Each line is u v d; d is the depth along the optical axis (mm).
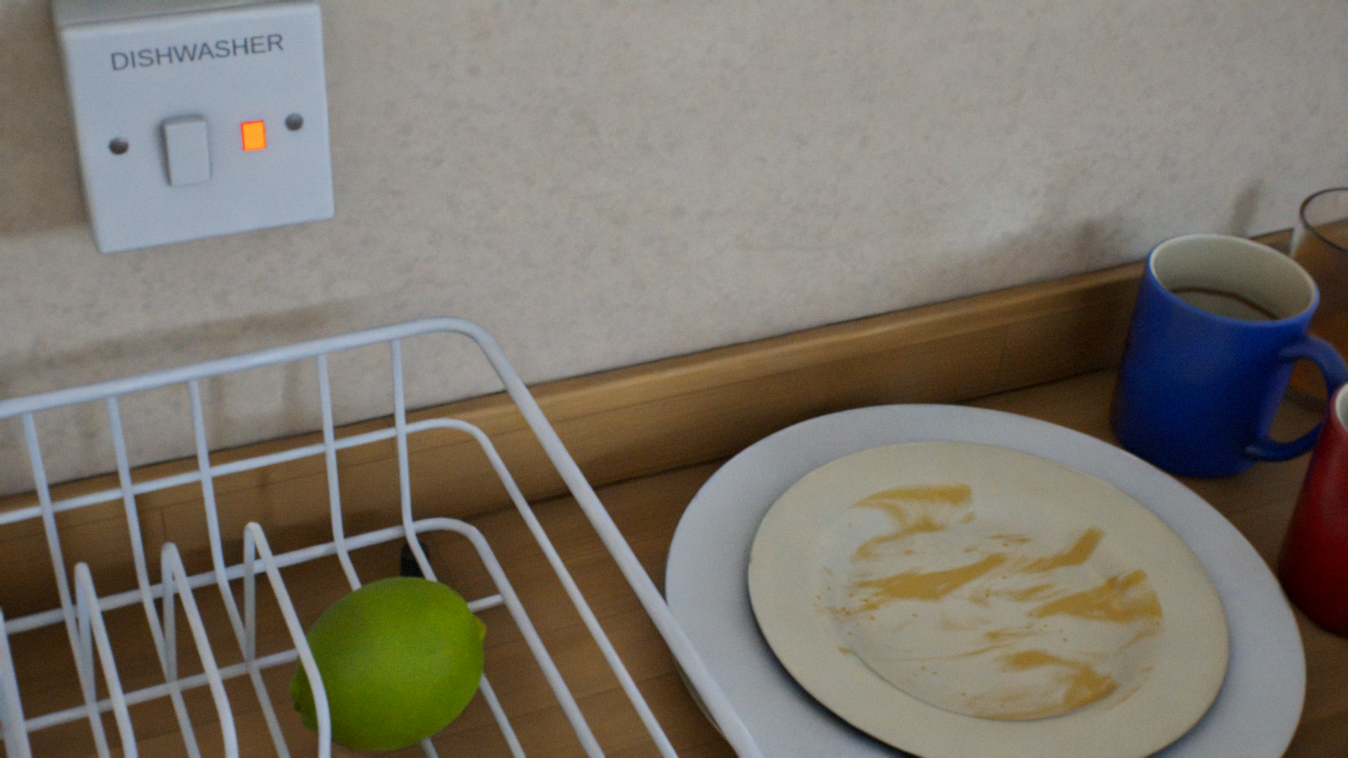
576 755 648
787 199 746
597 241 715
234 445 697
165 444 682
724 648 664
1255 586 711
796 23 694
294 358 644
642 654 695
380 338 656
